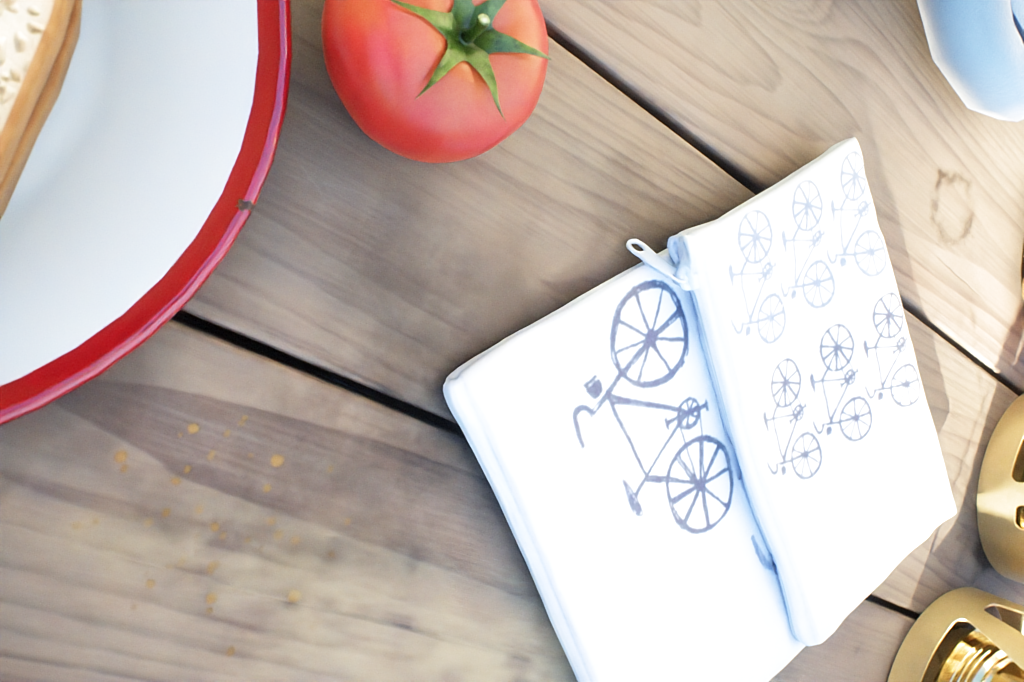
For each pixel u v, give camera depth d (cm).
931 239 34.2
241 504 20.1
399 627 22.7
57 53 13.4
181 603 19.6
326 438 21.1
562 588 23.9
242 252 19.7
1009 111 32.6
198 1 17.6
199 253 17.4
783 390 28.1
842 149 28.2
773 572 29.5
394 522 22.3
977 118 35.3
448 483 23.1
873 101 31.5
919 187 33.5
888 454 31.1
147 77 17.7
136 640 19.1
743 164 28.2
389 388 22.0
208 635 20.0
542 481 23.3
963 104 34.7
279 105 17.9
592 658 24.7
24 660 17.9
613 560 24.9
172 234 17.4
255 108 17.8
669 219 26.6
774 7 28.3
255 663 20.6
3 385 15.8
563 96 24.1
